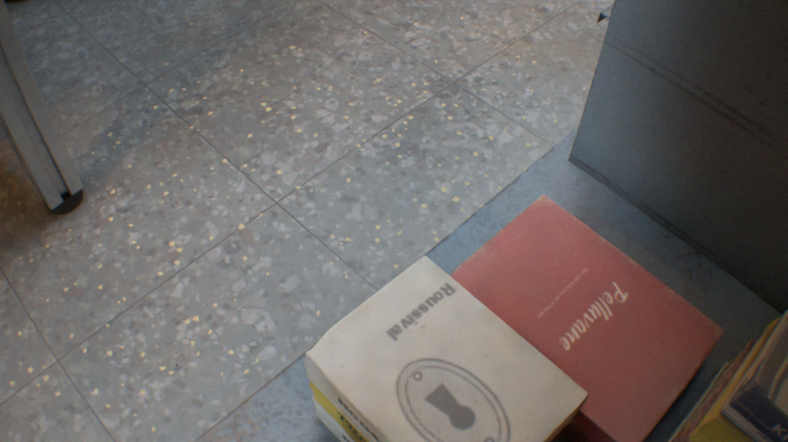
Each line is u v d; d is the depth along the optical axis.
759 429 0.296
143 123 0.837
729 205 0.475
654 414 0.390
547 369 0.335
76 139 0.820
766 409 0.285
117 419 0.592
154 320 0.661
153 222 0.738
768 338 0.342
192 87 0.880
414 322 0.351
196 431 0.590
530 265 0.458
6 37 0.550
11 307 0.662
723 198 0.476
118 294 0.678
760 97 0.401
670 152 0.492
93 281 0.687
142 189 0.768
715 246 0.509
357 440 0.382
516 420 0.318
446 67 0.908
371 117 0.845
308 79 0.889
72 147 0.811
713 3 0.388
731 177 0.459
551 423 0.317
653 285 0.449
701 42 0.414
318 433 0.433
